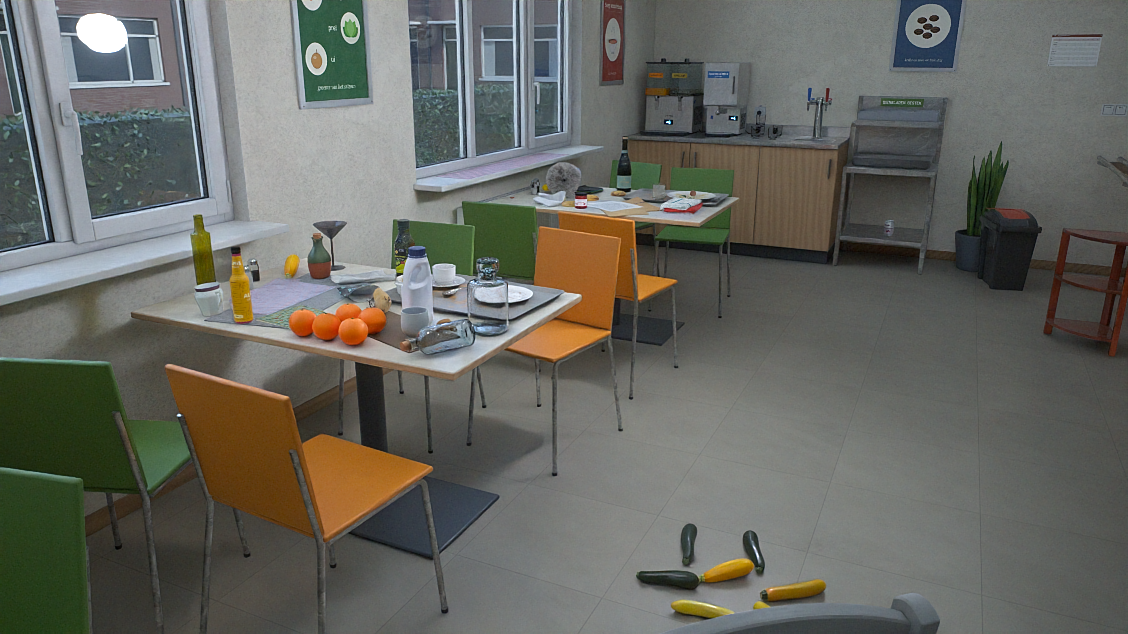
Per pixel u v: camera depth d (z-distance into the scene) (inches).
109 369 75.15
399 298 106.45
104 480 81.22
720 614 89.95
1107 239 166.73
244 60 119.09
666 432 135.72
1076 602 93.74
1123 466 124.83
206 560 81.96
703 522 109.61
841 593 95.21
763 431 136.16
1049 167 232.37
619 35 242.91
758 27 256.02
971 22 231.10
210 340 120.26
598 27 229.52
